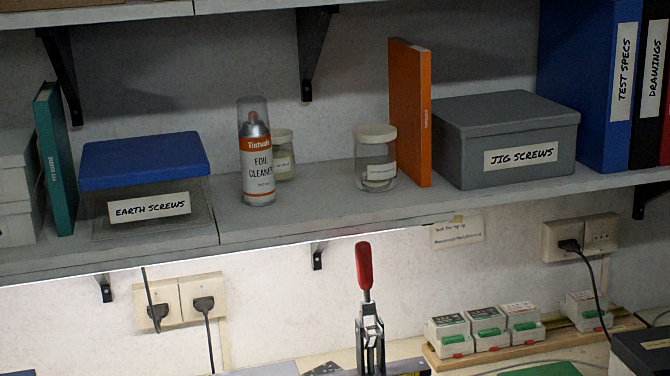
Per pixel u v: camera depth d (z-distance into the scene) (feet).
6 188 3.541
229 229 3.712
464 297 5.272
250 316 4.905
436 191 4.070
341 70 4.510
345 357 5.057
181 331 4.818
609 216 5.259
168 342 4.821
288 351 5.063
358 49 4.493
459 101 4.438
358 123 4.649
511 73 4.793
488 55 4.713
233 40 4.295
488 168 4.042
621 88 4.038
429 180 4.122
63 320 4.597
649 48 4.000
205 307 4.553
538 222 5.218
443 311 5.267
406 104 4.180
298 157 4.625
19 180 3.544
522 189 4.038
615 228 5.275
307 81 4.396
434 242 5.046
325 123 4.596
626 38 3.946
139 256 3.618
